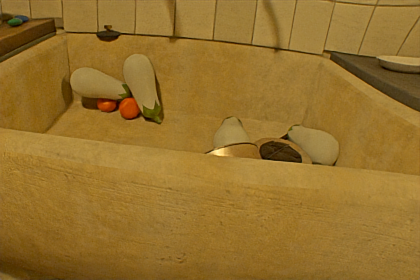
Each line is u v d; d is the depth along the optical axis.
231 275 0.287
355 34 0.585
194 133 0.650
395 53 0.584
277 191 0.220
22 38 0.598
